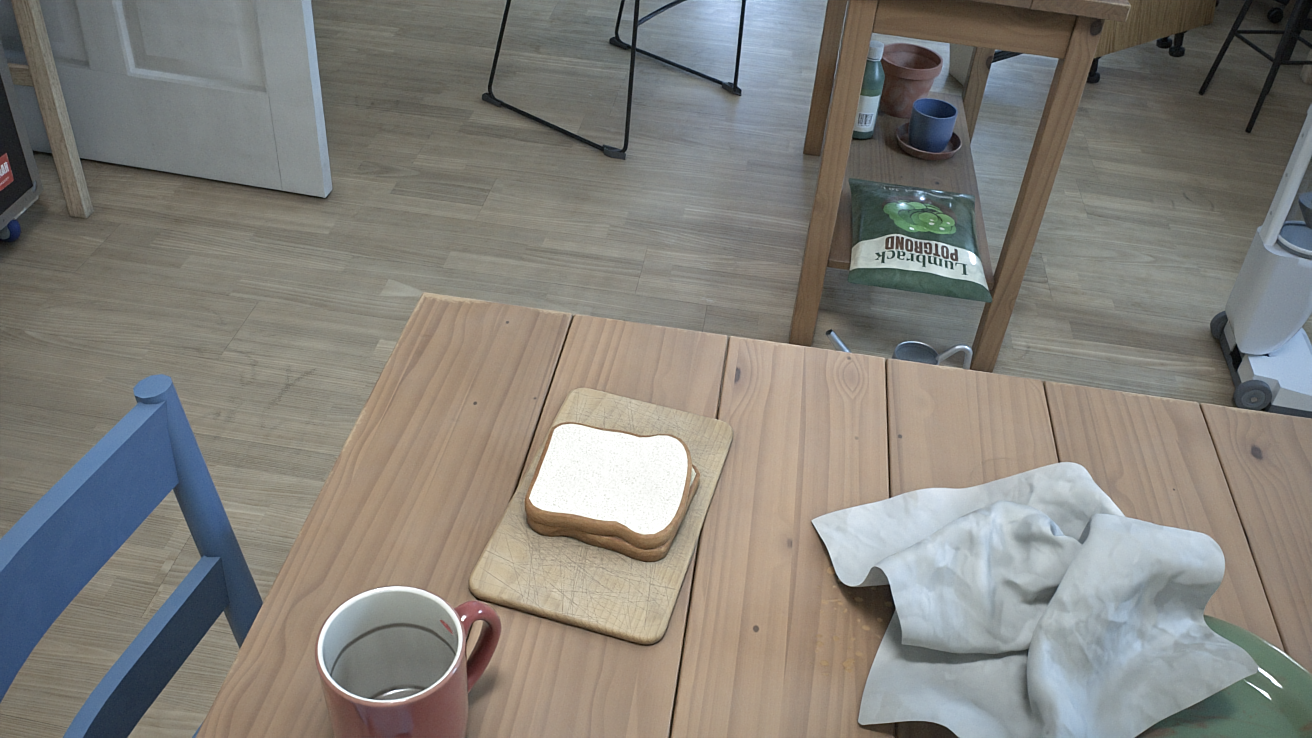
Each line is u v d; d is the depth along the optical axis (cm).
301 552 78.2
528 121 290.5
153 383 76.8
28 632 67.4
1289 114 332.8
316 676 70.5
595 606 75.5
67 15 237.7
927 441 92.1
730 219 260.6
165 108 246.8
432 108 292.4
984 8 179.7
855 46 186.0
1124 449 93.1
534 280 236.1
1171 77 346.5
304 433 195.5
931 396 96.6
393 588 64.2
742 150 286.9
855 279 200.7
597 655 73.4
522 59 319.3
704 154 283.7
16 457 185.5
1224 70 355.0
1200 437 95.0
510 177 268.0
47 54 219.2
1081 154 300.2
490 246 244.7
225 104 243.3
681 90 311.2
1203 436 95.1
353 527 80.3
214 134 248.7
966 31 182.4
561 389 93.7
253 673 70.2
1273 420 97.5
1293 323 213.8
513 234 249.0
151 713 150.7
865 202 216.9
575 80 311.2
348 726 60.3
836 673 73.7
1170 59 358.0
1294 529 87.0
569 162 275.6
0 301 217.4
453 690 61.0
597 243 248.7
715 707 71.0
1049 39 181.3
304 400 202.1
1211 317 244.5
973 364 222.4
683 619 76.3
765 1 367.5
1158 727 70.9
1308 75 350.8
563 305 230.1
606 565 78.4
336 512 81.3
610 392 93.9
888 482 88.1
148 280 226.3
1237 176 298.0
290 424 197.0
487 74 310.2
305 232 243.7
